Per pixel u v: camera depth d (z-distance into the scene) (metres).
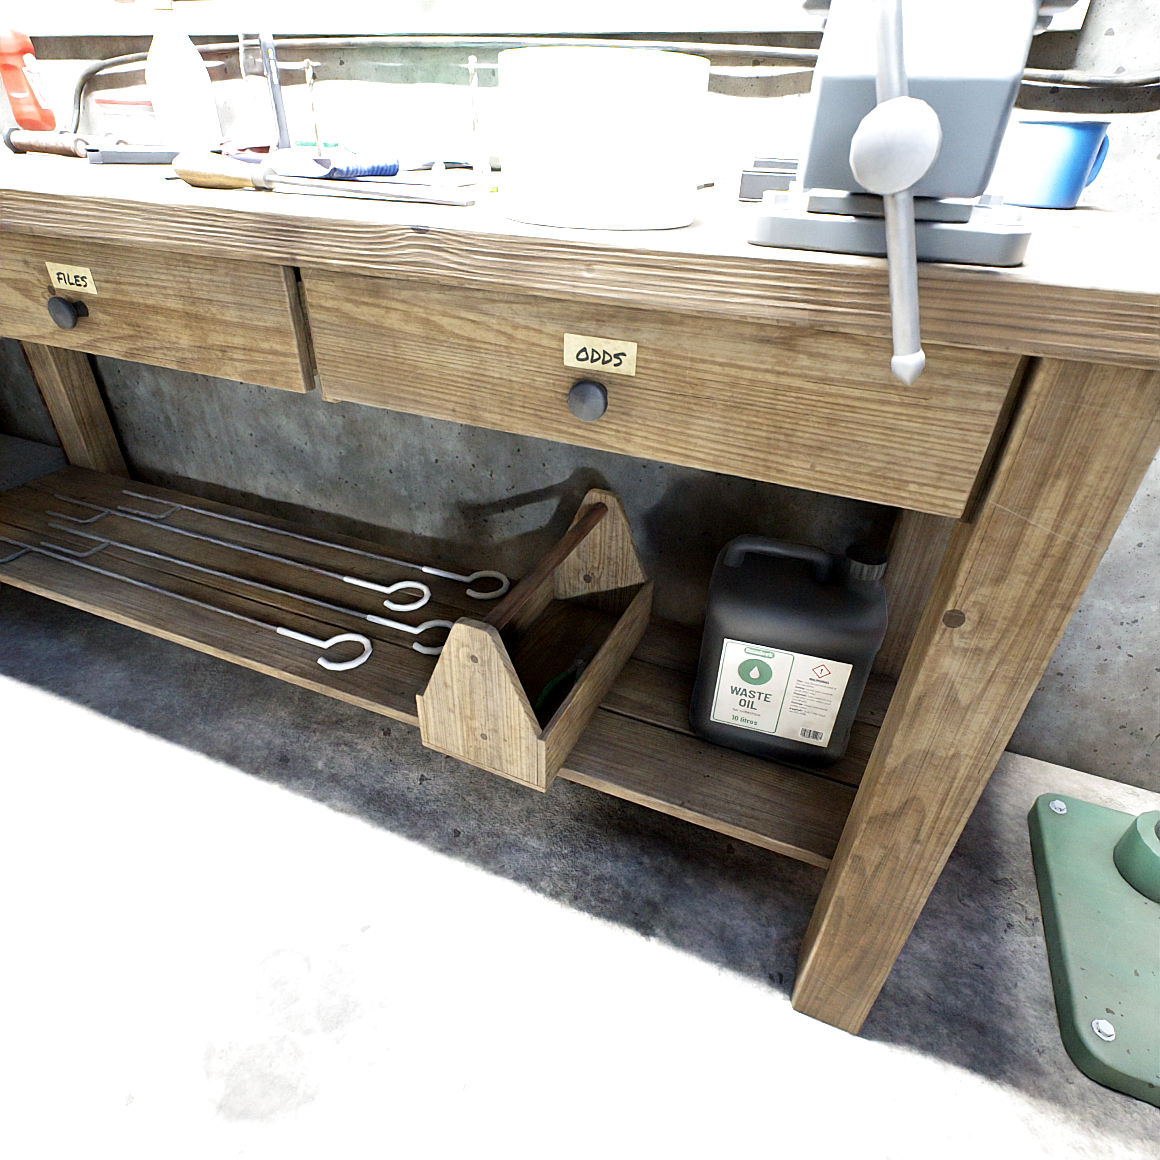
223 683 1.393
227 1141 0.776
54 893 1.013
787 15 0.879
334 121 1.193
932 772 0.640
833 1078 0.845
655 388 0.560
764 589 0.902
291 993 0.907
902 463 0.516
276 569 1.384
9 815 1.121
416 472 1.513
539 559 1.502
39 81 1.189
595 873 1.066
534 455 1.375
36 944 0.951
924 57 0.323
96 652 1.460
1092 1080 0.852
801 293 0.447
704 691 0.983
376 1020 0.883
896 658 1.151
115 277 0.724
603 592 1.253
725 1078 0.842
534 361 0.589
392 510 1.597
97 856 1.064
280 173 0.834
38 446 1.890
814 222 0.438
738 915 1.016
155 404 1.726
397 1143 0.779
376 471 1.556
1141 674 1.137
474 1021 0.886
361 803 1.161
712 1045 0.871
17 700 1.336
